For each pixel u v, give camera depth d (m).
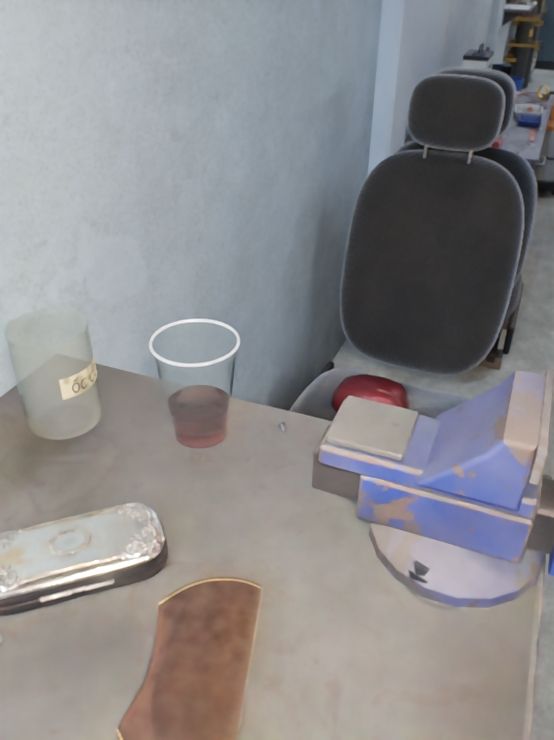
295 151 1.663
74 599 0.583
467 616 0.572
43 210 0.852
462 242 1.826
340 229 2.217
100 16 0.874
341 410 0.631
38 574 0.564
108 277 1.019
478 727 0.492
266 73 1.402
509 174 1.767
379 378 1.779
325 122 1.834
